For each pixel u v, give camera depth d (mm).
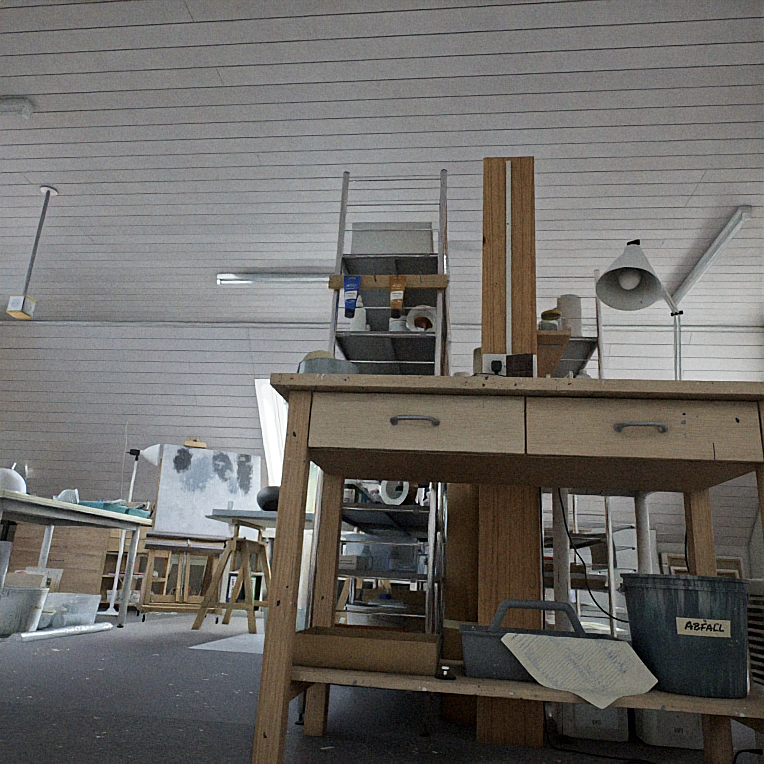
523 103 2847
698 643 1385
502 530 1929
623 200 3510
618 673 1399
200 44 2629
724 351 5160
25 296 3482
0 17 2554
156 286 4949
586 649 1421
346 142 3172
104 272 4761
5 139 3304
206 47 2642
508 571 1892
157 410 6116
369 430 1483
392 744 1705
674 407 1417
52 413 6288
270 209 3801
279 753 1311
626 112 2864
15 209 3967
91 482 6635
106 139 3257
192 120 3080
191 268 4614
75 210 3938
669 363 5264
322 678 1386
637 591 1490
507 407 1461
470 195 3547
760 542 5744
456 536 2169
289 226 3975
